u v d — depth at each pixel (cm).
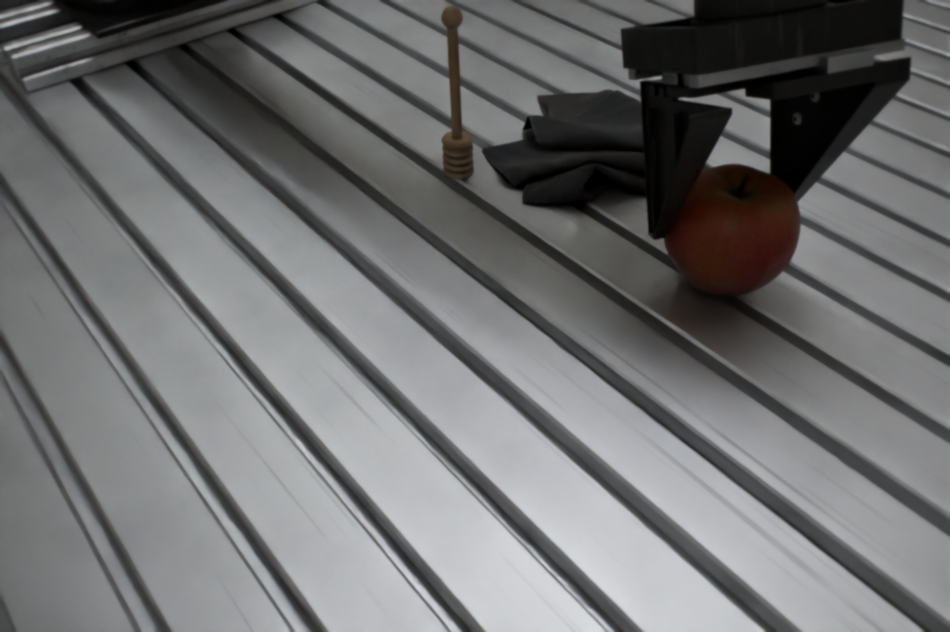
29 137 56.0
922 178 50.9
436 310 42.5
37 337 41.4
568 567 32.0
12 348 40.9
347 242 47.0
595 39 66.1
